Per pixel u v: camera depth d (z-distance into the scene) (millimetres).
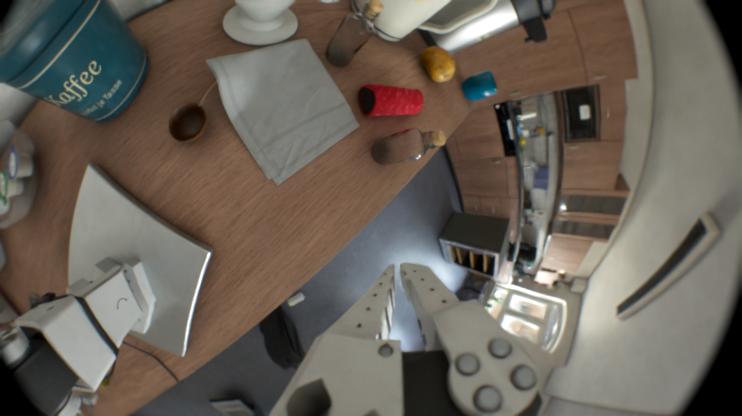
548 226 1489
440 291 58
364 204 214
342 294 1182
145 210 73
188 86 93
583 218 846
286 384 840
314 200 177
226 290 121
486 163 1522
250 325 131
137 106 61
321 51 169
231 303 122
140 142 70
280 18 124
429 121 296
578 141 689
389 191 238
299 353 617
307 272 173
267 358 798
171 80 80
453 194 2118
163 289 73
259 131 138
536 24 117
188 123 99
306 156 168
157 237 77
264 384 727
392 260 1474
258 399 646
